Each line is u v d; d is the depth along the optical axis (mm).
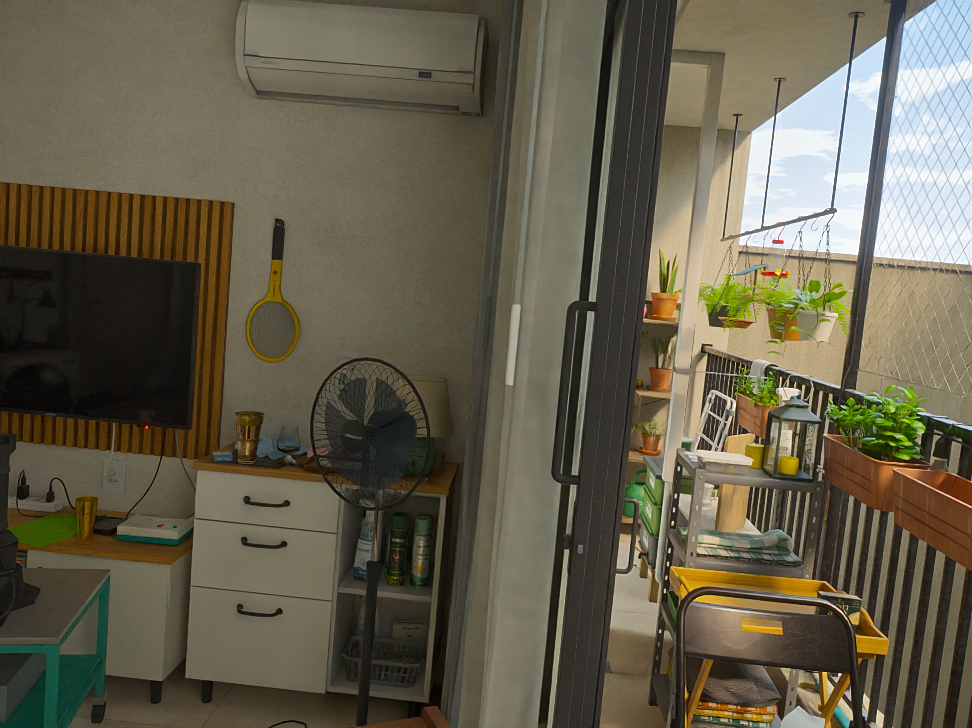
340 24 2454
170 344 2594
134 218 2720
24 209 2738
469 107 2568
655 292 4734
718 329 4941
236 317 2757
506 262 1505
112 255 2581
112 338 2603
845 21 2907
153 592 2451
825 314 2875
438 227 2693
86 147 2735
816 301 2918
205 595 2481
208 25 2678
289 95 2626
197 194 2728
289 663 2485
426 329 2725
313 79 2517
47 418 2797
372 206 2699
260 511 2449
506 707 1508
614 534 1455
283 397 2772
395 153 2680
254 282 2743
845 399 2749
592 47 1443
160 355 2599
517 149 1483
